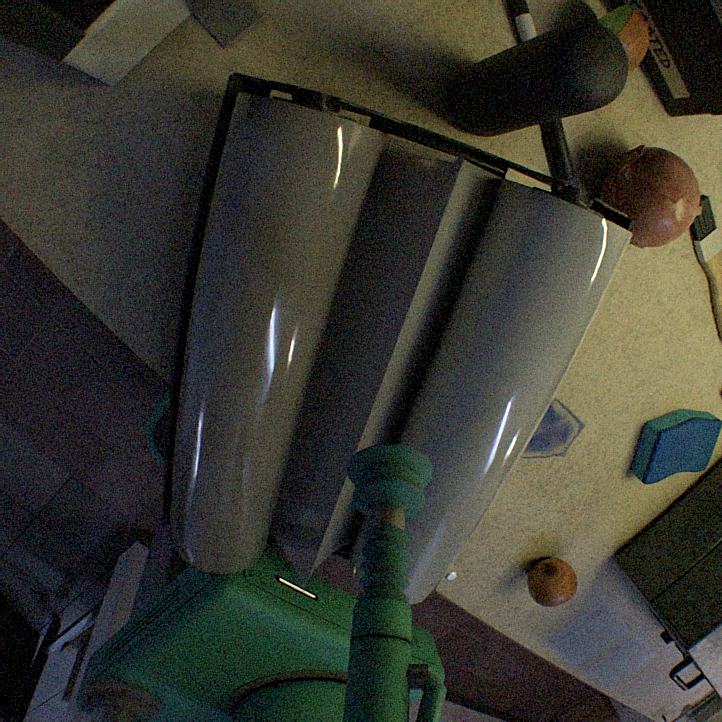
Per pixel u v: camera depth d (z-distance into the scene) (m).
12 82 0.219
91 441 1.253
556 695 2.490
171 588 0.389
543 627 0.529
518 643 0.533
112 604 1.102
